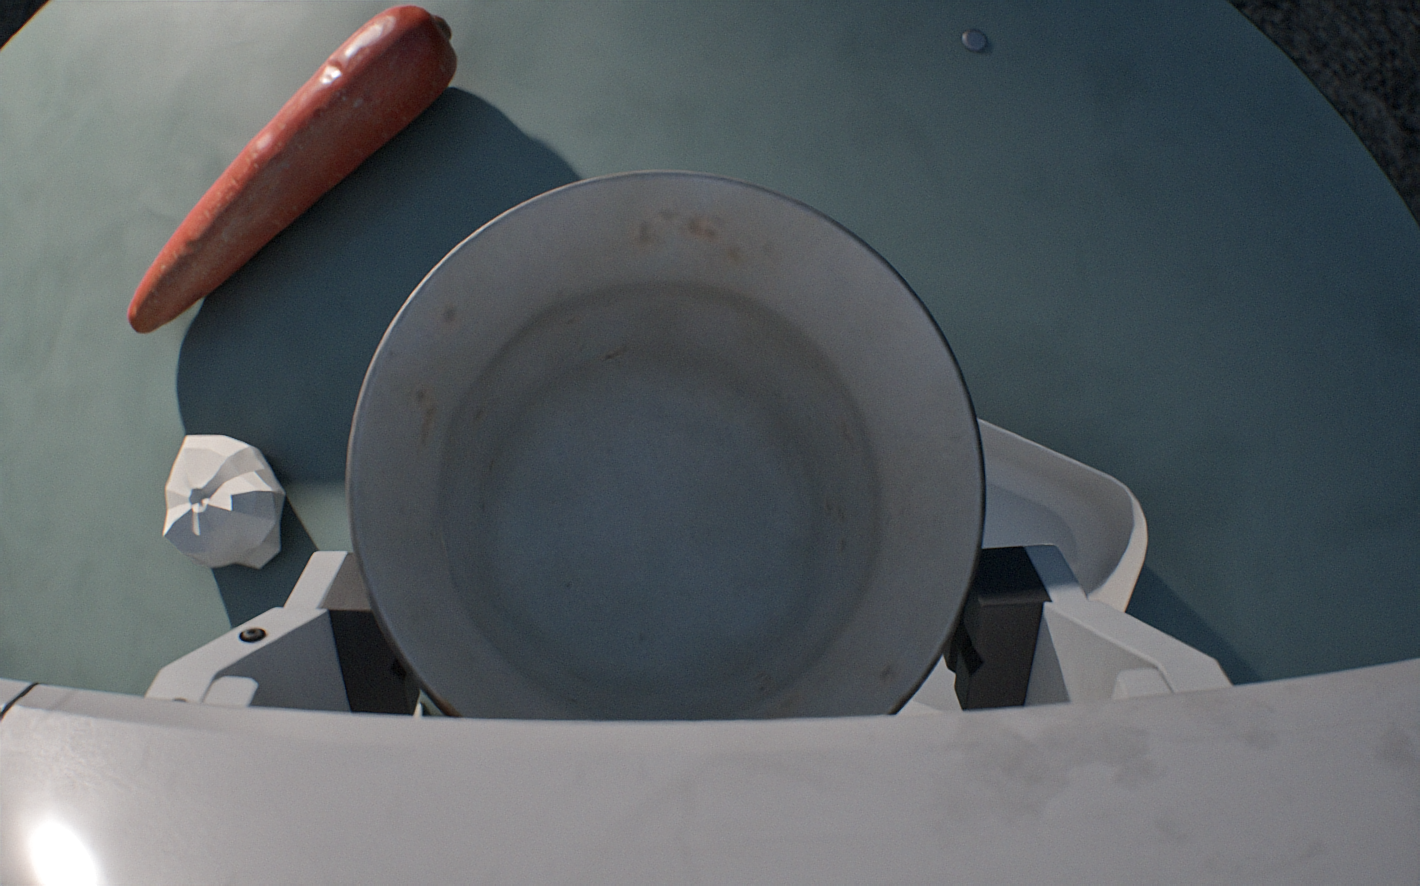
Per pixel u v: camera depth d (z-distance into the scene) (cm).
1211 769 8.7
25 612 36.5
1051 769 8.9
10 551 36.9
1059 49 36.8
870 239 36.3
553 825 8.4
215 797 8.3
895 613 13.9
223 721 9.3
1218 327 35.3
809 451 17.7
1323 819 7.9
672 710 15.9
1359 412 34.6
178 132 38.5
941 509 14.0
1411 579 33.8
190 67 38.8
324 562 13.9
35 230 38.5
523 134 37.5
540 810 8.5
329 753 9.0
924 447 14.3
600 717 13.8
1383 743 8.7
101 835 7.7
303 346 37.0
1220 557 34.4
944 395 14.0
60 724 8.9
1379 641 33.6
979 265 36.0
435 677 12.5
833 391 16.4
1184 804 8.3
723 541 18.1
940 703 34.0
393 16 34.1
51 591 36.6
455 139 37.6
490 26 38.1
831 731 9.6
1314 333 35.1
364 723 9.6
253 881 7.5
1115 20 36.9
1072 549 34.4
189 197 38.1
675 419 18.4
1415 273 35.1
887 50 37.1
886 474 15.0
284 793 8.5
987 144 36.5
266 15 38.9
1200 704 9.6
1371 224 35.4
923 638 13.4
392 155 37.7
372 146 35.7
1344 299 35.2
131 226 38.1
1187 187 36.0
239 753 8.9
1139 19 36.8
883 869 7.9
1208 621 34.2
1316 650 33.8
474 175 37.4
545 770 9.0
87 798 8.1
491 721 9.8
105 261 38.0
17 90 39.5
